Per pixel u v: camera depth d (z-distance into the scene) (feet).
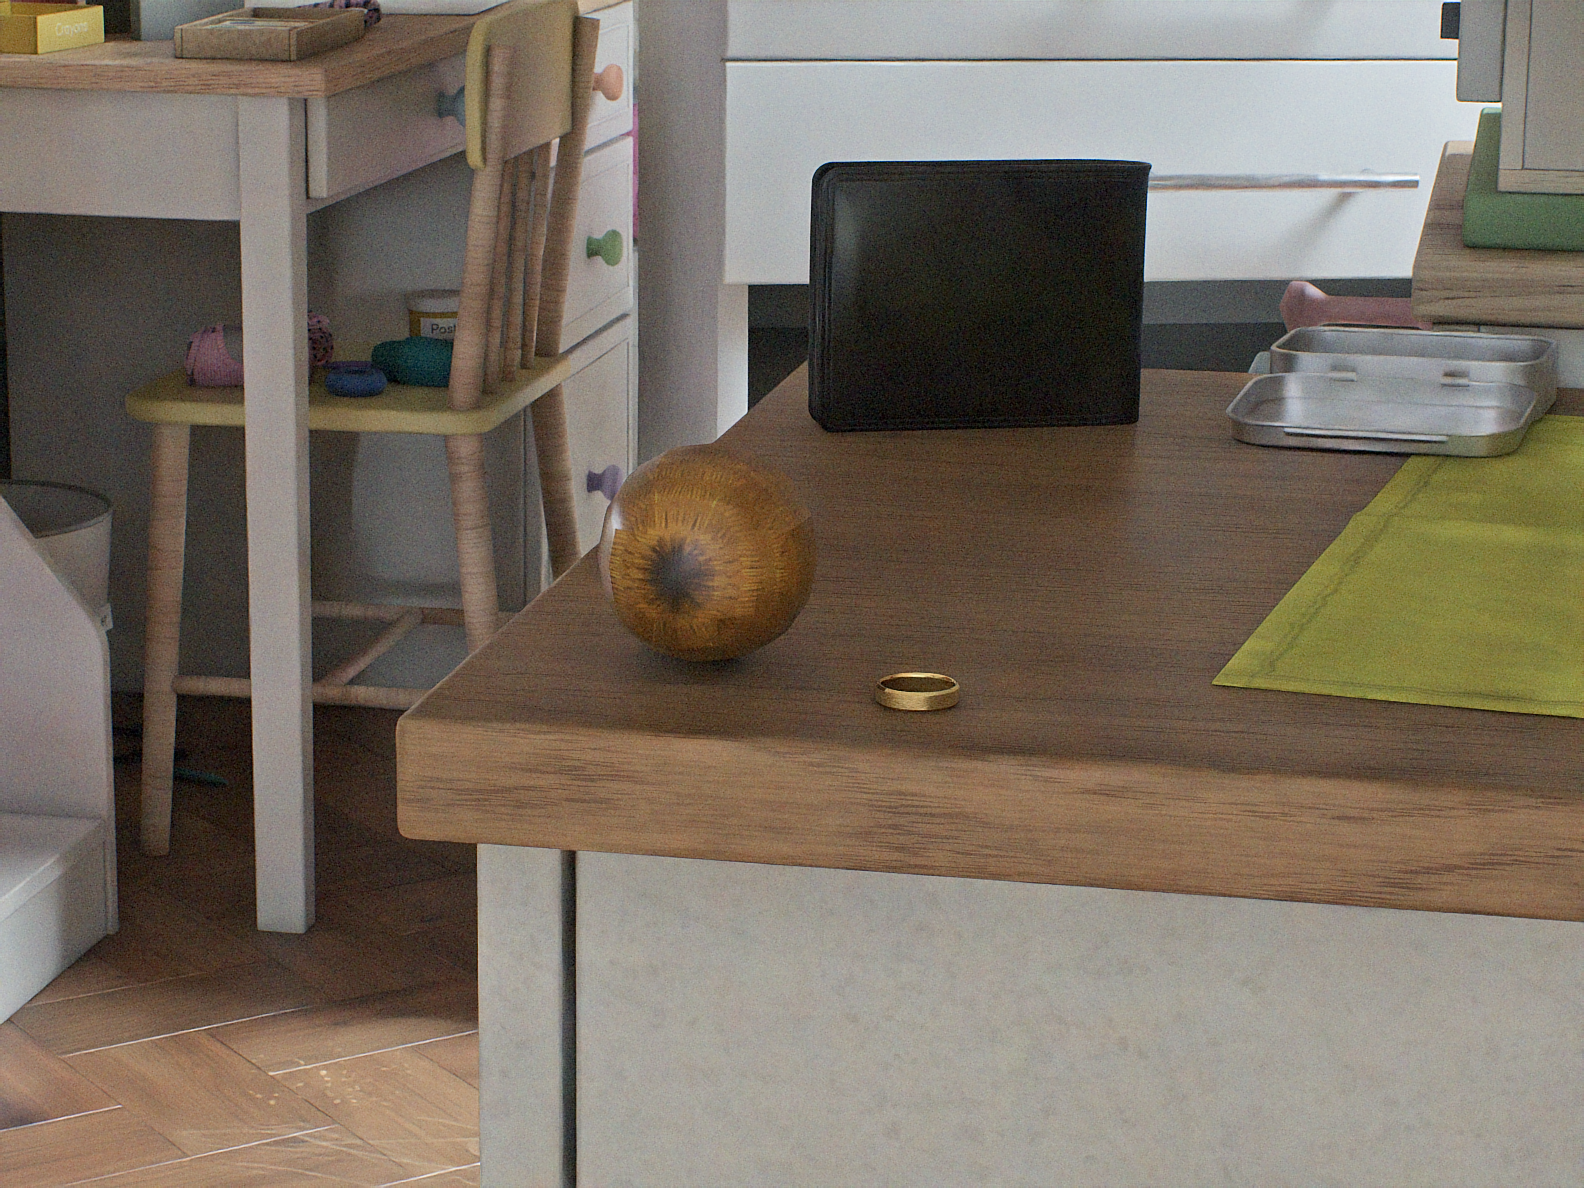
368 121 9.871
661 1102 3.105
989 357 4.124
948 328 4.108
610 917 3.076
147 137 9.523
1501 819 2.804
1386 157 8.705
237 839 10.714
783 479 3.098
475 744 2.951
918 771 2.885
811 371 4.143
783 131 8.500
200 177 9.519
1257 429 4.059
